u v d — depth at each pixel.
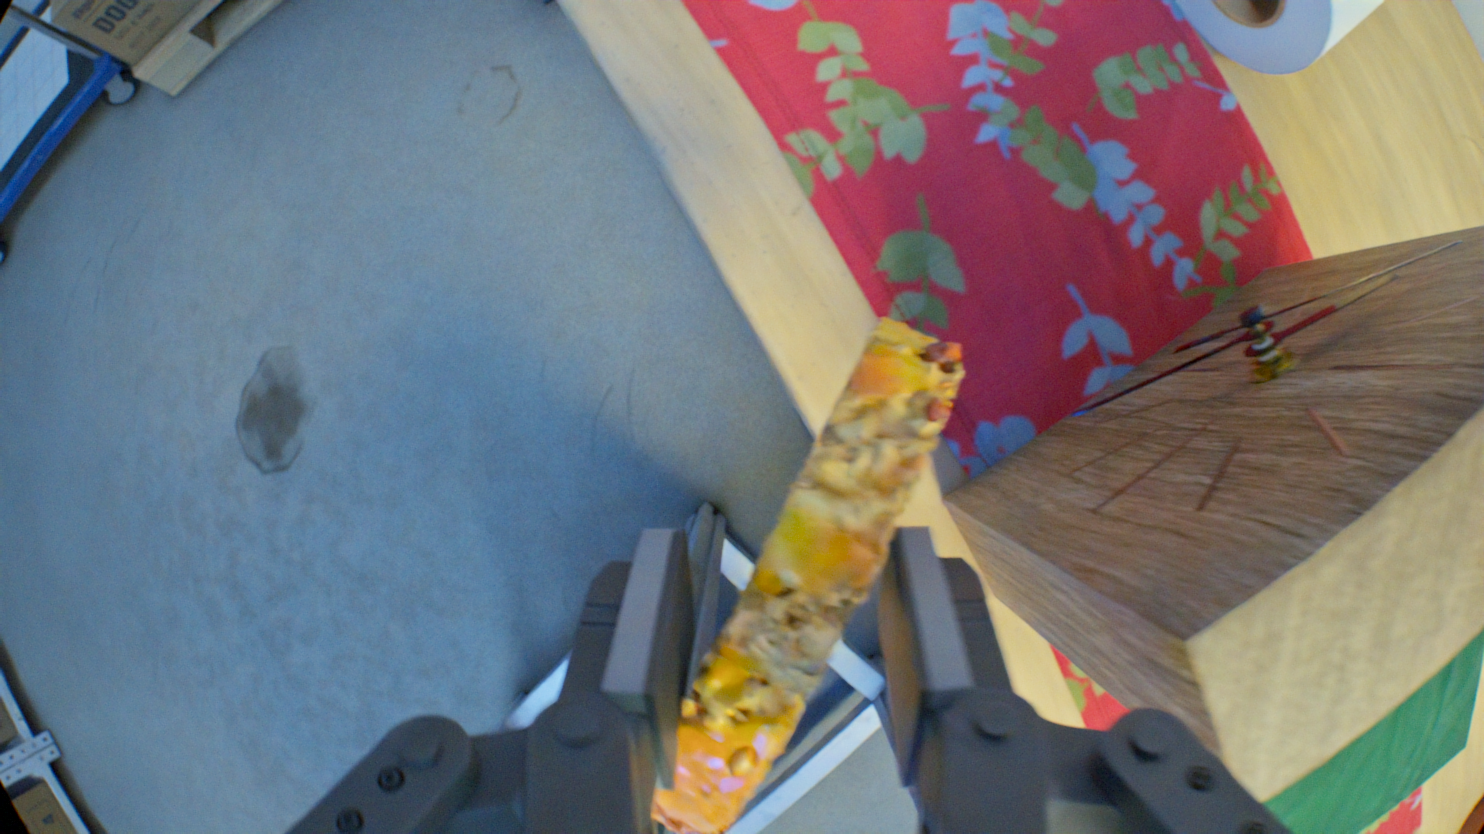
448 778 0.070
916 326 0.232
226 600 1.086
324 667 1.093
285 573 1.087
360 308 1.079
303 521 1.086
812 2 0.228
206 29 1.014
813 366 0.233
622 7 0.229
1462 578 0.078
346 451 1.084
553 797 0.069
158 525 1.080
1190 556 0.110
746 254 0.232
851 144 0.230
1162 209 0.232
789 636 0.099
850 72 0.229
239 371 1.077
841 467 0.104
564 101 1.076
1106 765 0.070
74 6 0.666
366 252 1.076
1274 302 0.194
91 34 0.752
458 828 0.072
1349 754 0.240
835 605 0.099
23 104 0.879
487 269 1.081
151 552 1.081
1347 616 0.084
